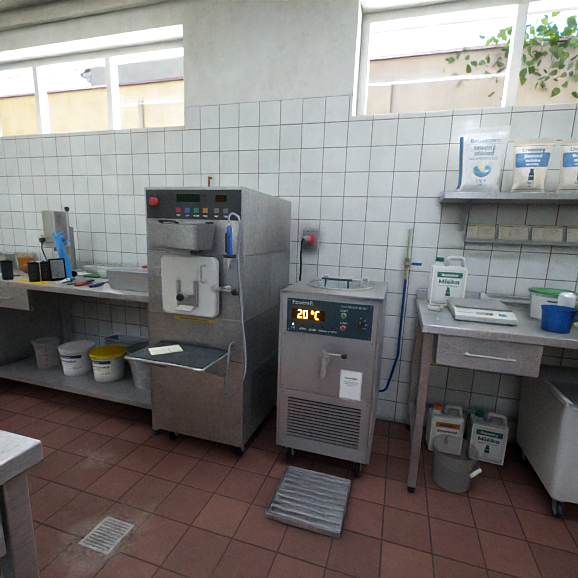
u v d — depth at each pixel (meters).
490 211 2.007
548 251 1.958
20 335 2.742
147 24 2.427
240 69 2.292
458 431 2.033
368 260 2.258
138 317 2.888
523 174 1.747
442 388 2.262
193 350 1.742
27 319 2.783
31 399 2.513
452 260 2.111
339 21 2.071
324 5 2.080
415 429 1.671
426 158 2.057
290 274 2.431
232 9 2.241
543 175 1.727
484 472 1.912
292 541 1.439
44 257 3.078
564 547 1.461
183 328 1.825
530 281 2.009
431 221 2.108
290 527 1.507
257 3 2.190
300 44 2.157
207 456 1.957
